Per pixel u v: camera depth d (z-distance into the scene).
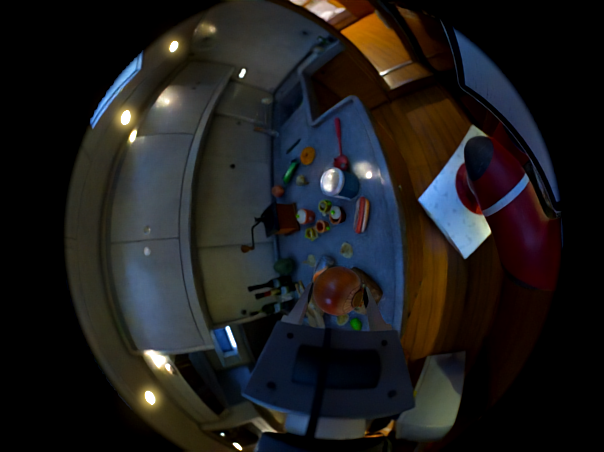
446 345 0.692
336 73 0.689
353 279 0.193
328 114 0.536
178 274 0.426
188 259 0.470
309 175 0.707
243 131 0.883
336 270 0.205
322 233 0.663
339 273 0.198
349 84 0.810
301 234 0.783
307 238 0.747
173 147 0.401
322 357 0.072
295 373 0.064
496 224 0.095
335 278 0.192
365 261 0.502
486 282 0.514
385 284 0.441
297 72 0.747
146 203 0.329
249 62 0.565
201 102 0.457
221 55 0.354
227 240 0.768
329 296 0.182
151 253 0.342
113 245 0.179
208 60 0.338
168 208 0.415
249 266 0.863
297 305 0.161
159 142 0.332
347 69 0.633
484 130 0.273
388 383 0.054
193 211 0.633
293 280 0.877
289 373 0.070
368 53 0.727
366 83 0.771
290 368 0.074
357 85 0.812
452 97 0.440
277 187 0.851
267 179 0.992
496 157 0.062
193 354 0.503
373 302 0.163
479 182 0.111
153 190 0.352
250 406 0.507
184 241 0.465
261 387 0.055
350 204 0.538
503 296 0.306
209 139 0.699
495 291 0.420
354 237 0.534
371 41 0.572
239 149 0.865
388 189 0.391
